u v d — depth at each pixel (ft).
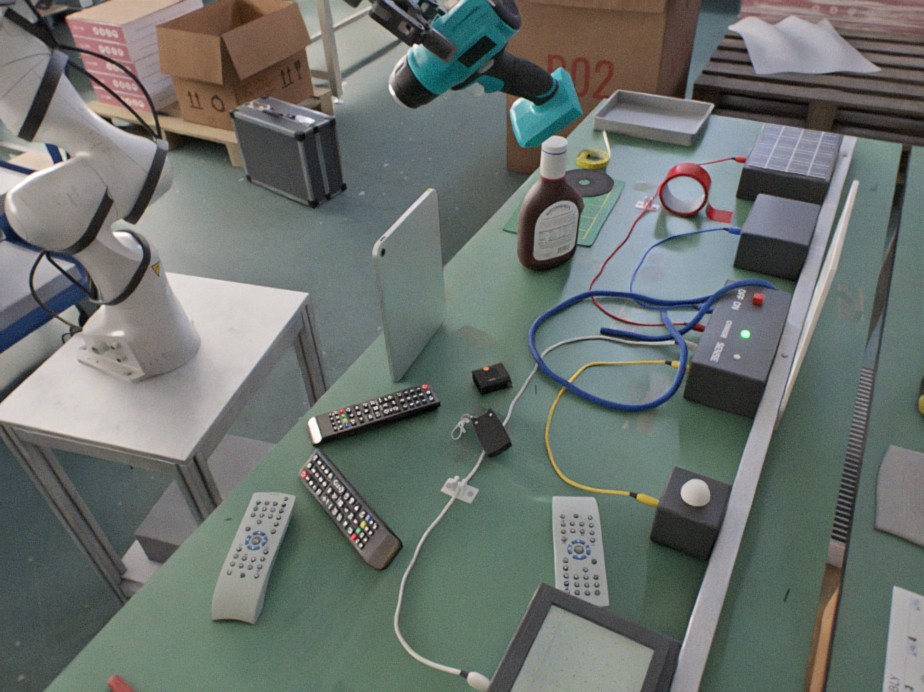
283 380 7.403
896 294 3.945
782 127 5.037
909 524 2.822
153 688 2.481
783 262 4.029
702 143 5.430
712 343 3.336
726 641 2.516
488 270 4.289
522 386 3.527
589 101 9.440
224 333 4.495
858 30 10.870
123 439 3.847
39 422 3.972
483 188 10.283
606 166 5.219
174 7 11.631
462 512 2.978
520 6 9.039
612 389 3.484
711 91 9.570
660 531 2.763
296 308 4.658
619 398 3.436
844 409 3.319
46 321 7.388
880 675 2.406
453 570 2.775
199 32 11.248
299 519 2.988
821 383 3.453
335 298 8.437
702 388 3.315
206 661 2.545
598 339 3.769
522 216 4.035
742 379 3.176
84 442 3.899
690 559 2.766
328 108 12.354
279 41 10.922
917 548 2.759
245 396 4.219
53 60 3.434
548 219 4.008
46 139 3.517
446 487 3.067
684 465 3.113
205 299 4.777
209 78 10.426
